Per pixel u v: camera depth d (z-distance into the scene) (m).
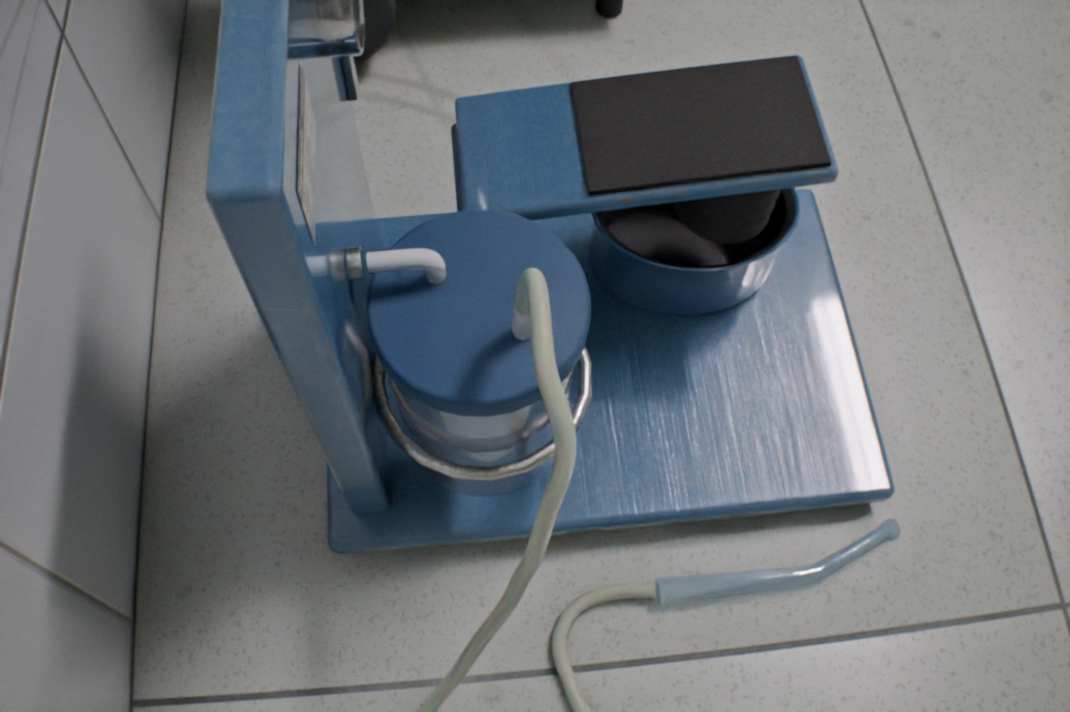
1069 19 0.838
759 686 0.578
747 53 0.804
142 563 0.606
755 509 0.600
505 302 0.479
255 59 0.321
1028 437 0.653
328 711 0.568
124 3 0.655
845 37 0.816
